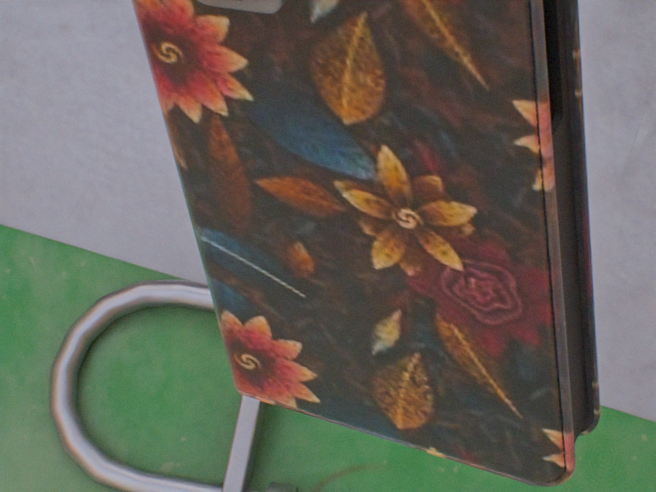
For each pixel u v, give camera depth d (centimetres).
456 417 38.9
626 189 56.5
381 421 40.3
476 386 37.8
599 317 55.5
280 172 35.8
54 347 54.6
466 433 39.1
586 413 39.0
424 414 39.3
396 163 34.1
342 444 54.1
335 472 53.9
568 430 37.5
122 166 56.3
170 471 53.8
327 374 40.0
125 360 54.6
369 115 33.5
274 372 40.9
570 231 35.0
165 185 56.2
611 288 55.7
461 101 32.2
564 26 31.9
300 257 37.5
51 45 57.2
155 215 55.9
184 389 54.4
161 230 55.8
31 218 55.8
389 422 40.2
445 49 31.5
